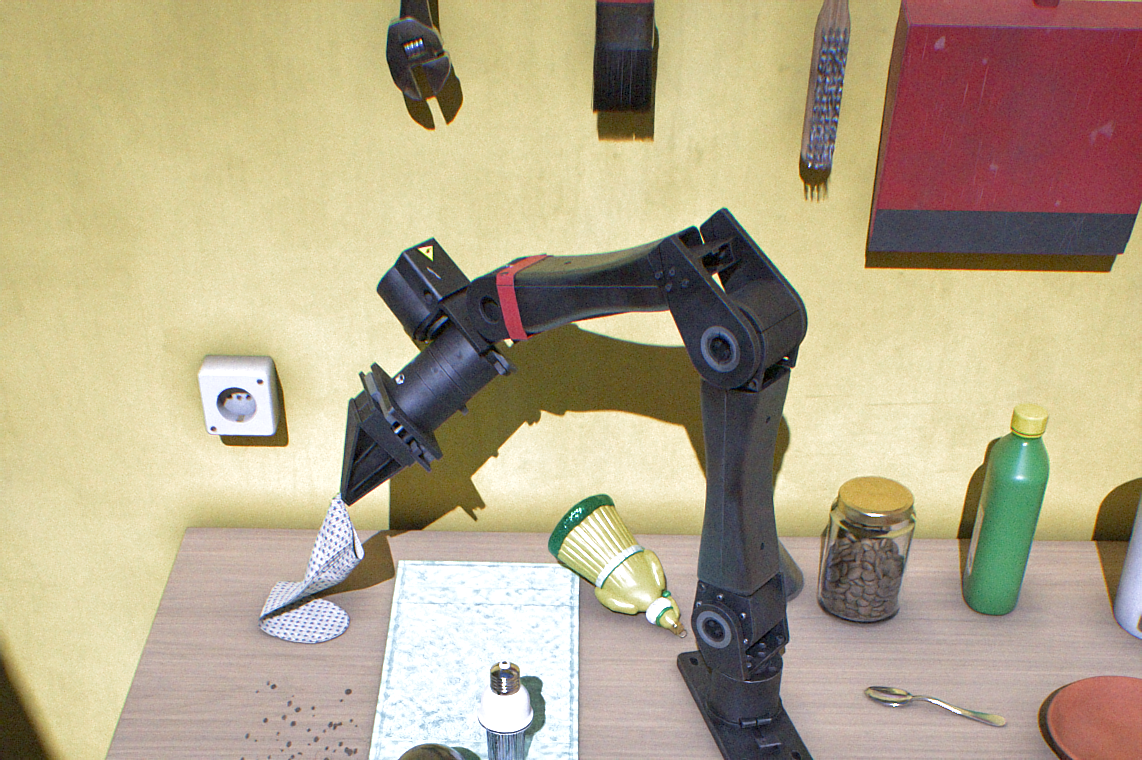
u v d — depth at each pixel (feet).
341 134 4.737
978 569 5.184
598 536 5.118
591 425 5.388
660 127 4.724
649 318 5.129
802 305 4.069
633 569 5.140
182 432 5.404
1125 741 4.749
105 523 5.647
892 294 5.076
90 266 5.010
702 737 4.761
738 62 4.601
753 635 4.521
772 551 4.489
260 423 5.239
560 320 4.339
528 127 4.724
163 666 4.975
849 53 4.584
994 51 4.355
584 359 5.225
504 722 4.429
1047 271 5.025
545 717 4.798
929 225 4.781
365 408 4.766
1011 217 4.759
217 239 4.952
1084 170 4.637
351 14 4.512
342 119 4.707
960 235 4.808
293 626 5.134
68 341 5.180
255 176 4.820
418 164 4.797
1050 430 5.403
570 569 5.405
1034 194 4.699
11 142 4.751
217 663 4.992
